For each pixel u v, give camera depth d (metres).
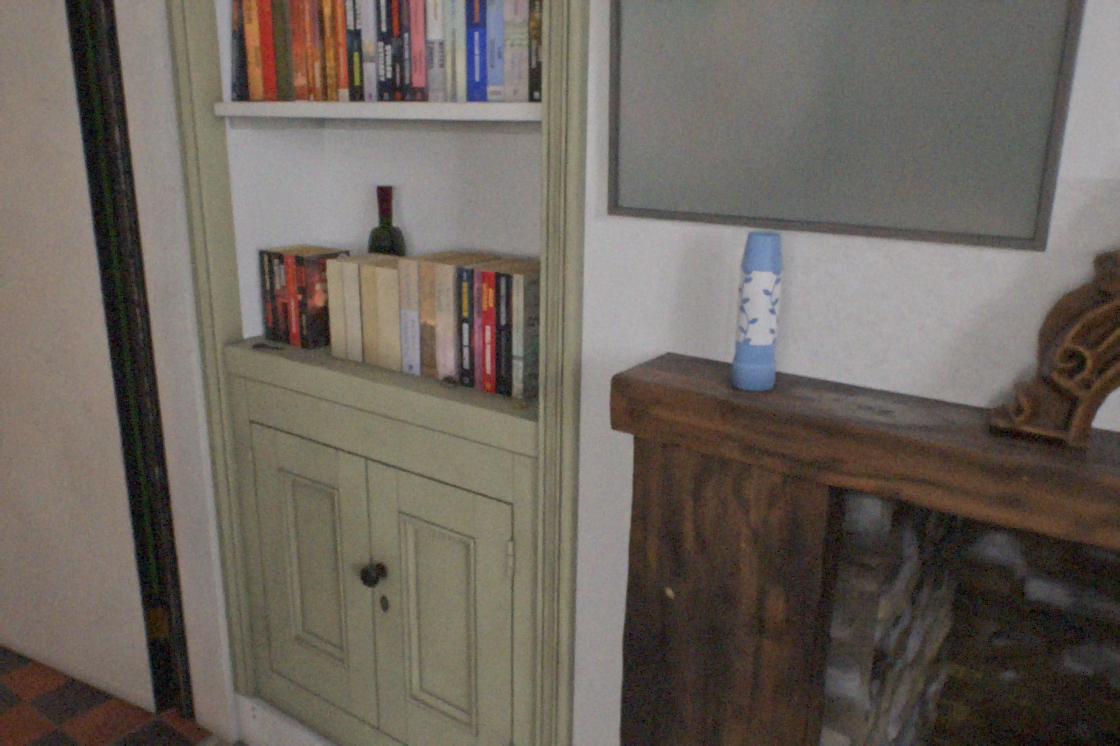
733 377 0.981
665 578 1.054
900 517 1.035
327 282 1.666
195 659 1.954
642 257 1.123
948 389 0.942
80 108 1.673
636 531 1.064
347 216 1.828
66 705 2.065
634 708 1.128
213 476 1.786
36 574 2.123
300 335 1.666
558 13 1.099
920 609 1.238
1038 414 0.824
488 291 1.372
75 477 1.953
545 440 1.272
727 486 0.977
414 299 1.472
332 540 1.661
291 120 1.729
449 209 1.663
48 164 1.742
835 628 1.014
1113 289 0.775
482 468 1.372
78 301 1.801
